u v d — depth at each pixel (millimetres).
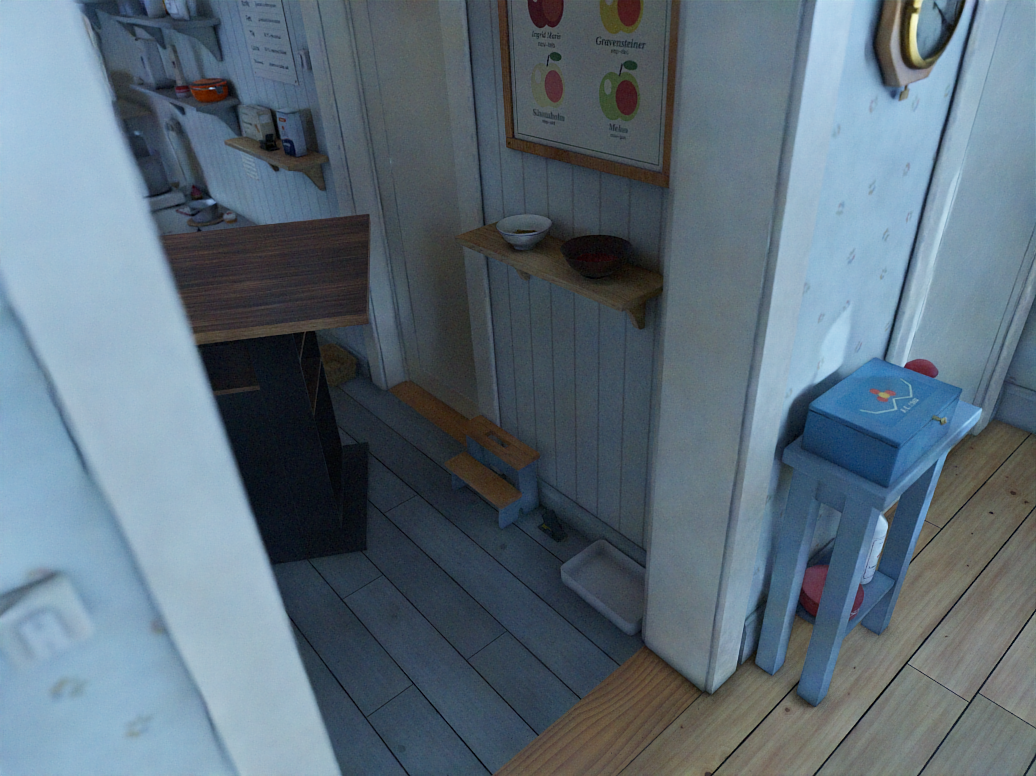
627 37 1498
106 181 533
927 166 1524
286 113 2700
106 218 542
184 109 3847
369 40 2434
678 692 1898
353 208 2770
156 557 680
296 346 2175
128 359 592
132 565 689
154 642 738
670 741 1787
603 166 1680
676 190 1321
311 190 3018
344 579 2293
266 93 2981
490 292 2287
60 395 569
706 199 1278
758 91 1124
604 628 2081
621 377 1960
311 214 3115
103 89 526
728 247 1282
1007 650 1954
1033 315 2580
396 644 2074
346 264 2119
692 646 1851
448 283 2673
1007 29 1535
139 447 627
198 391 643
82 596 668
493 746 1801
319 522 2433
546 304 2088
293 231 2381
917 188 1535
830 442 1479
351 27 2481
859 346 1669
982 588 2128
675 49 1413
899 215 1529
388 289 3015
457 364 2865
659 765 1738
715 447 1504
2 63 468
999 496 2448
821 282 1412
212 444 672
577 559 2264
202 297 1977
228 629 768
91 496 637
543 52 1694
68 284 543
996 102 1652
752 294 1282
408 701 1919
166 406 629
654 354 1826
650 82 1498
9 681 654
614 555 2288
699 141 1242
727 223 1264
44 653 624
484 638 2075
